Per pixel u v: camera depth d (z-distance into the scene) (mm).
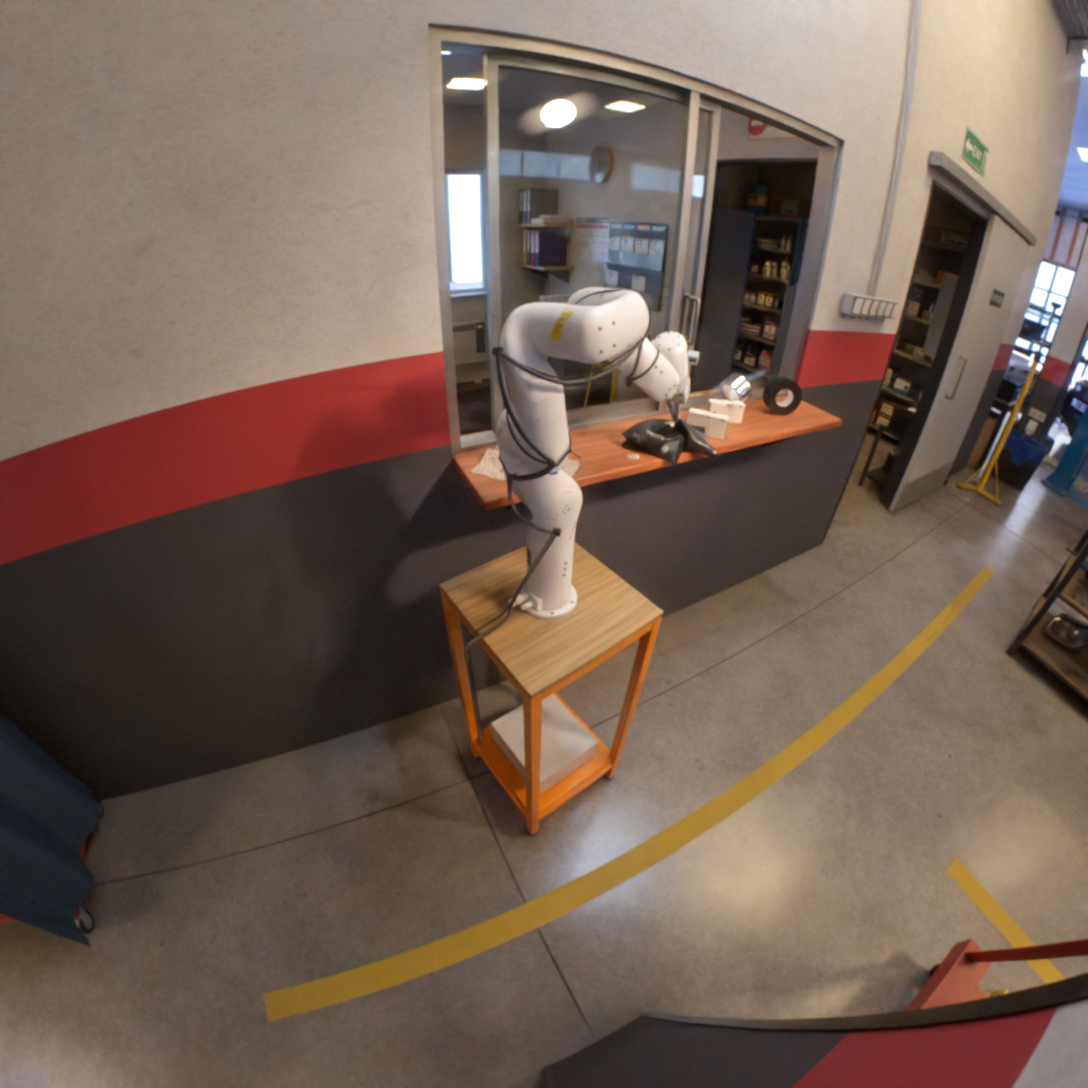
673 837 1292
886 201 1314
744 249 2674
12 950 677
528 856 1254
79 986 686
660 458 1178
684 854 1243
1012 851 1030
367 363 944
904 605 2116
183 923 943
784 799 1364
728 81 867
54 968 696
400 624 1400
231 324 767
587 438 1266
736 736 1585
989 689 1621
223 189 625
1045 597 1930
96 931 837
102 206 530
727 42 799
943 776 1332
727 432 1335
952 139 1267
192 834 1182
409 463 1125
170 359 740
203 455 872
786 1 759
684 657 1907
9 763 764
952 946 848
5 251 467
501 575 1068
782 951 963
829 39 861
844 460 2155
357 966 948
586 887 1173
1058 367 2849
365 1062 739
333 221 752
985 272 1854
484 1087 717
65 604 848
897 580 2282
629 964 984
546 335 648
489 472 1095
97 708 1025
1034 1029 97
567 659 873
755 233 4921
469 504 1275
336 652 1344
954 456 3048
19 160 403
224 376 813
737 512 1912
